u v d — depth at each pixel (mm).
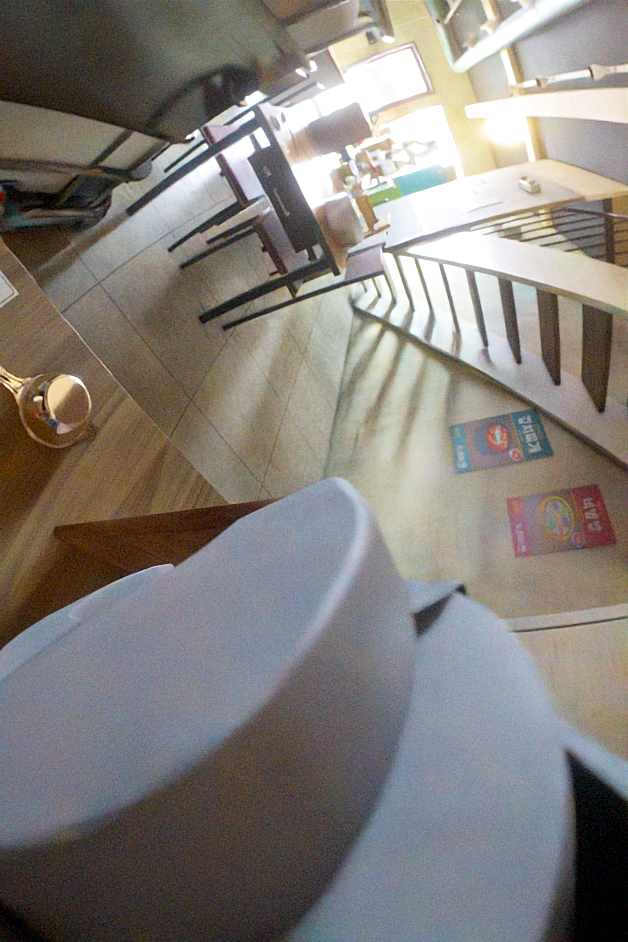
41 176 659
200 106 660
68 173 683
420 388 2782
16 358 273
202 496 487
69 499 311
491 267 1764
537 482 1843
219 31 423
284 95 2401
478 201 2510
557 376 2073
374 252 1624
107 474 356
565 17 1207
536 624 906
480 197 2598
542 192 2184
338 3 421
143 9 304
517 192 2371
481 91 3801
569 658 802
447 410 2502
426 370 2893
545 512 1715
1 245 252
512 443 2075
